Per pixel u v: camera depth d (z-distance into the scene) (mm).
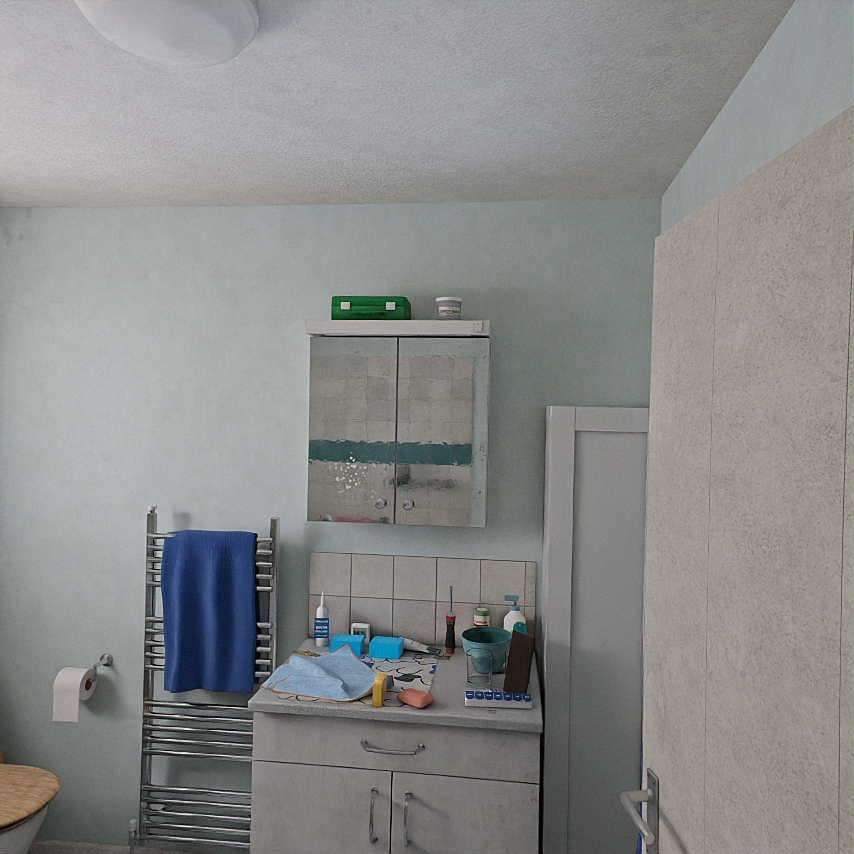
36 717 2601
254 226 2467
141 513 2538
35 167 2148
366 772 1912
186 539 2388
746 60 1429
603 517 2025
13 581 2604
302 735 1933
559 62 1441
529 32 1333
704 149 1786
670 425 1179
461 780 1880
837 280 749
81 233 2548
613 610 2026
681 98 1594
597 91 1564
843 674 729
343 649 2279
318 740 1928
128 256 2527
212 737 2518
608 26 1310
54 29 1371
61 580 2580
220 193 2341
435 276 2390
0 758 2507
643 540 2012
